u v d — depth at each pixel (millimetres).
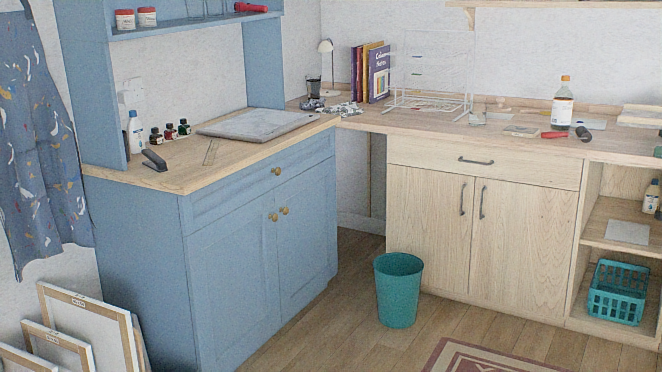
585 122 2524
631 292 2642
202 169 1965
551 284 2474
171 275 1993
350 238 3447
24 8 1743
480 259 2598
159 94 2317
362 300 2818
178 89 2401
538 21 2709
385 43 3105
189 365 2098
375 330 2589
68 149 1923
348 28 3182
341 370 2343
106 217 2067
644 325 2415
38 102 1851
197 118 2523
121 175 1942
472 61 2911
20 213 1864
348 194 3518
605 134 2376
